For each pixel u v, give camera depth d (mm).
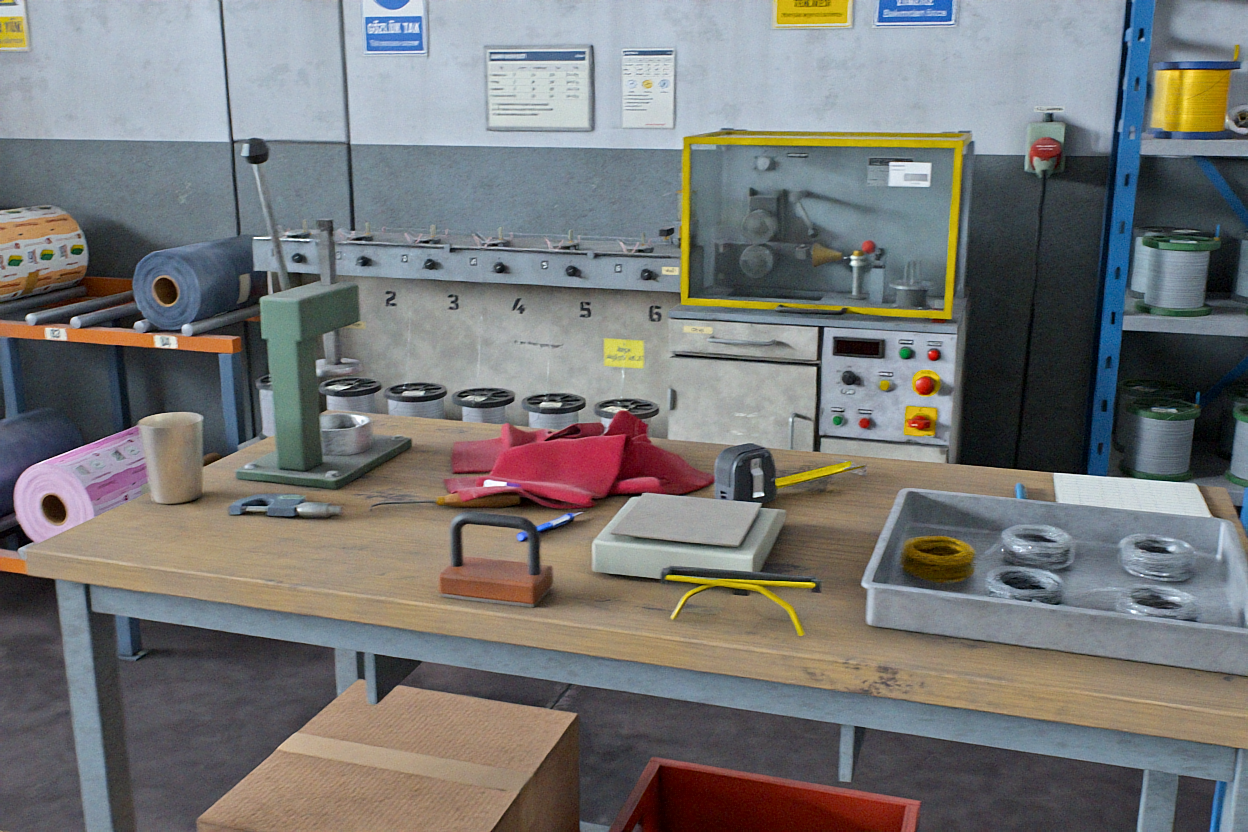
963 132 2960
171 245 4039
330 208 3831
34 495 3144
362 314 3534
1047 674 1109
